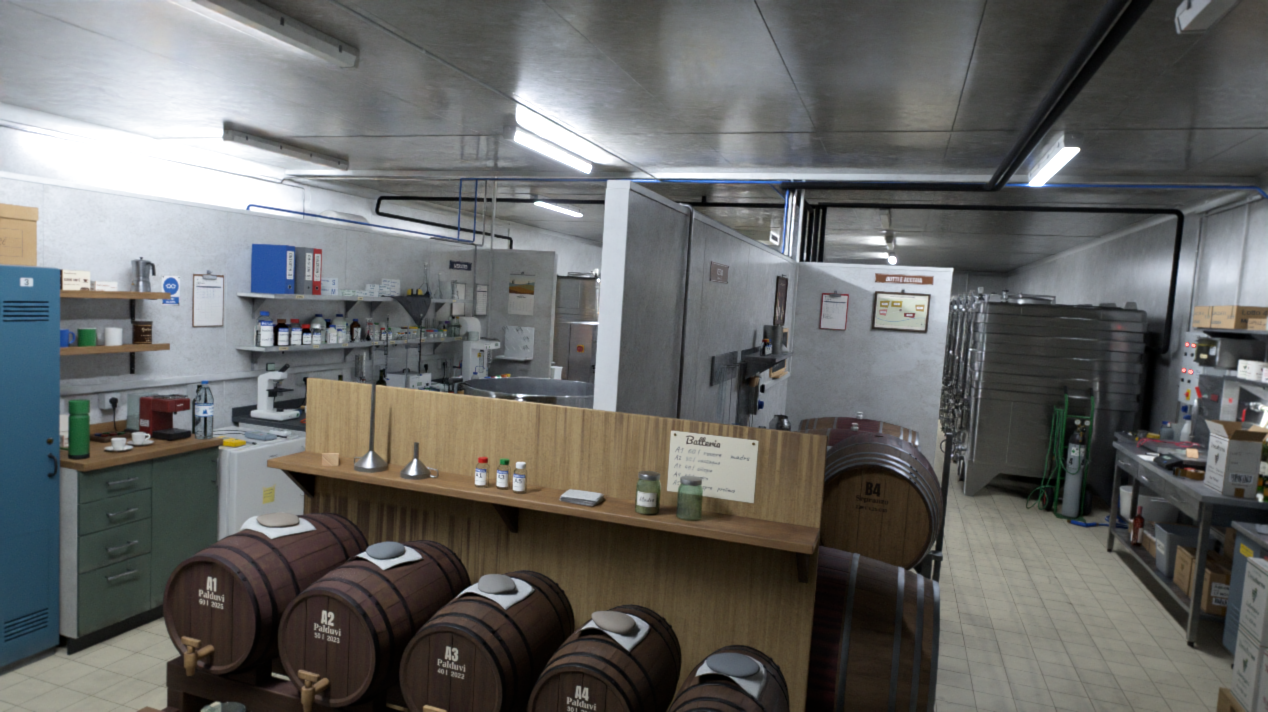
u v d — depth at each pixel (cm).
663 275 322.4
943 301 670.3
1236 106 409.4
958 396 941.5
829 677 264.0
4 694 332.4
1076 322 765.4
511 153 685.8
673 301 339.7
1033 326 779.8
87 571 367.1
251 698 256.0
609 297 278.6
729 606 267.2
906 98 432.8
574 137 598.2
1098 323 759.3
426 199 1004.7
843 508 389.5
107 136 682.2
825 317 702.1
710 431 265.9
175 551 411.9
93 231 411.8
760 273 536.8
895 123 491.5
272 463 302.2
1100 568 596.7
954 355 1092.9
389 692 265.9
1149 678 414.4
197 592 254.6
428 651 225.9
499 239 1358.6
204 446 420.0
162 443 410.0
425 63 422.1
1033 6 295.5
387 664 236.3
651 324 312.6
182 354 469.3
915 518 378.6
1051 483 900.1
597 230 1455.7
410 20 354.4
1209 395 591.0
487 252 799.6
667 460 271.5
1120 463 619.9
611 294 278.3
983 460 801.8
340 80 469.5
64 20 385.7
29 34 413.4
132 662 365.8
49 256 391.8
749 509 263.0
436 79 453.7
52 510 359.3
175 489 408.7
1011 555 615.8
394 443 307.8
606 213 277.2
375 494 312.1
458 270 750.7
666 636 240.9
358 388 311.9
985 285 2025.9
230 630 250.9
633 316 290.8
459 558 301.1
